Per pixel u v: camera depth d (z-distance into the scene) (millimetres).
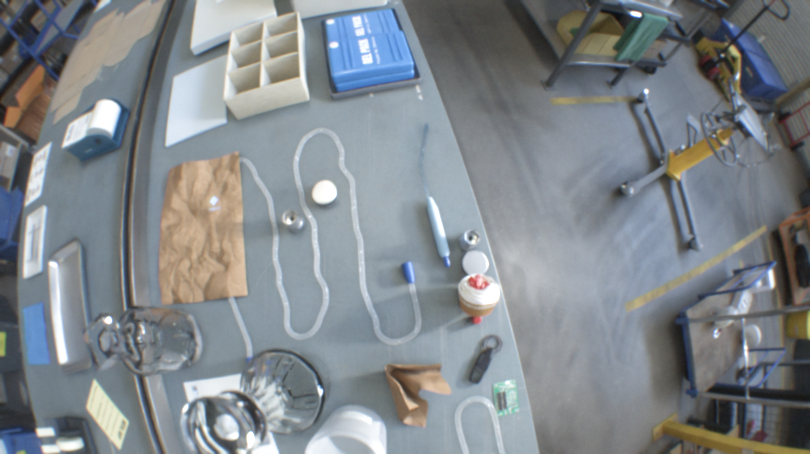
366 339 511
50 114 598
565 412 1276
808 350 1161
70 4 952
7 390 668
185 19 682
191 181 536
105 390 439
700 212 1574
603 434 1247
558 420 1266
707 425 1081
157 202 546
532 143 1589
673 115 1751
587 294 1415
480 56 1719
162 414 422
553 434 1249
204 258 515
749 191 1674
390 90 624
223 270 511
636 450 1219
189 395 463
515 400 493
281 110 604
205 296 502
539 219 1490
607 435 1246
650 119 1619
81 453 366
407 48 586
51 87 1377
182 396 461
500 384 500
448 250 536
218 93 603
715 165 1686
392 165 584
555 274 1431
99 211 532
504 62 1719
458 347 514
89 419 412
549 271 1433
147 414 408
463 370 505
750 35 1655
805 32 1043
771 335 1391
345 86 597
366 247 546
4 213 820
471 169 1532
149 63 583
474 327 523
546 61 1750
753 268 1177
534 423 1262
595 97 1708
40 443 640
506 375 506
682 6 2299
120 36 673
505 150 1568
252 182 564
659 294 1430
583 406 1284
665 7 1004
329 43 582
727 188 1649
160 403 429
